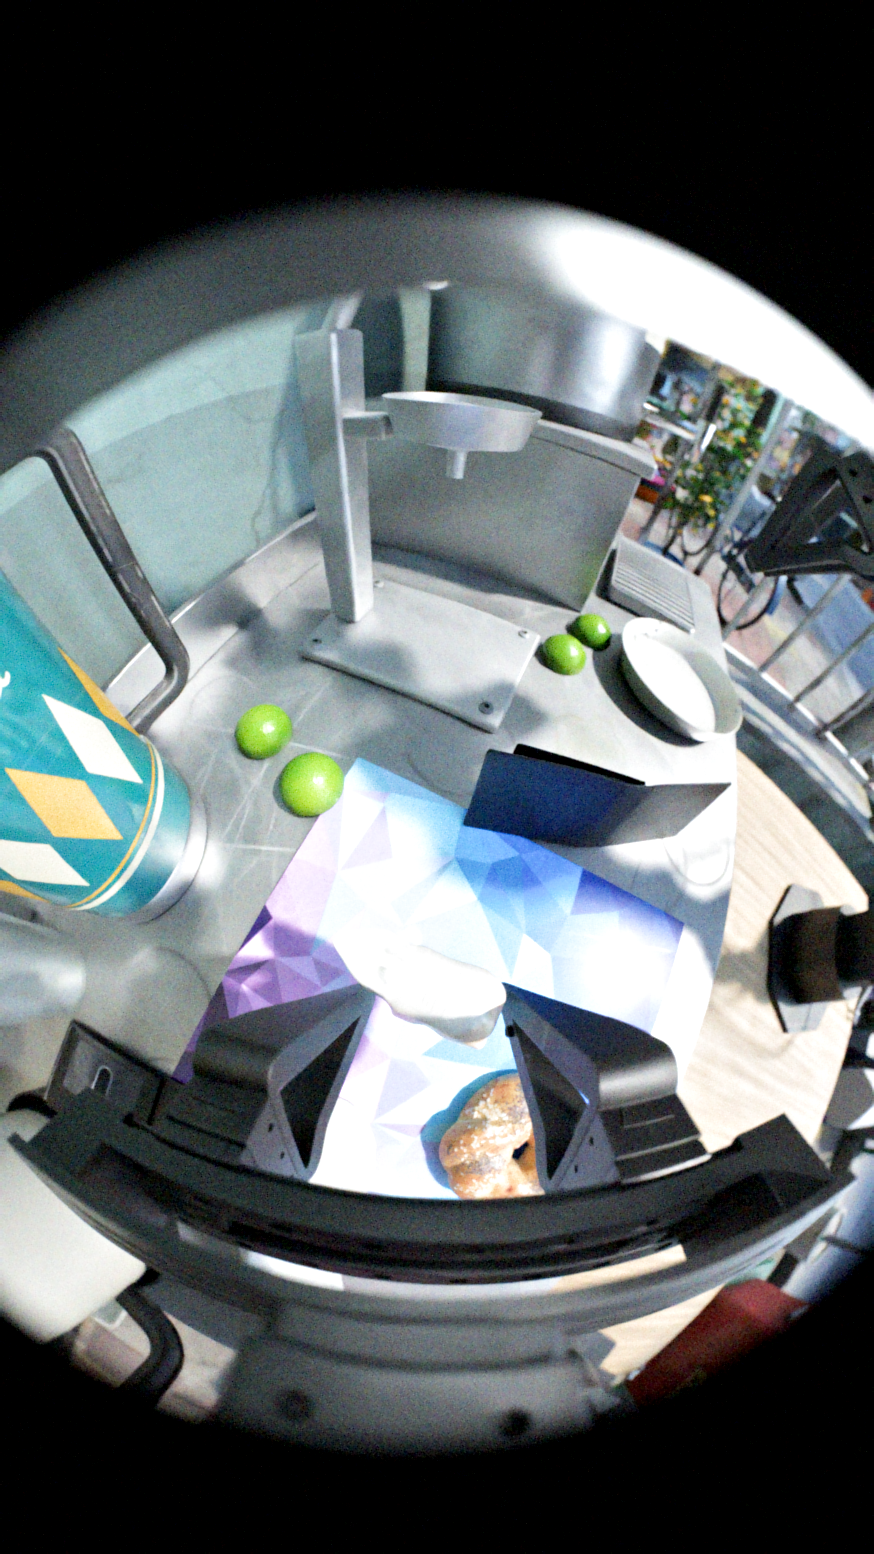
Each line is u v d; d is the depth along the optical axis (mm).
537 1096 80
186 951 198
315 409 121
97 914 167
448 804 234
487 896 213
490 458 219
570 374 133
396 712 264
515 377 151
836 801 545
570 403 161
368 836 226
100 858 135
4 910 167
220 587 252
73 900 136
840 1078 509
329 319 66
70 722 103
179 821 193
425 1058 178
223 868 219
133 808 149
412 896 212
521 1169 136
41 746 89
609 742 261
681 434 165
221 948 200
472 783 244
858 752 441
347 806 233
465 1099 169
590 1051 60
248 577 273
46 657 87
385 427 129
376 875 217
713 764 259
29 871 101
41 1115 114
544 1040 80
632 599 318
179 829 193
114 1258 64
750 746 657
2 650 63
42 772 92
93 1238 64
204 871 218
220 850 223
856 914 206
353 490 179
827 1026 236
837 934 212
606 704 276
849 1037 553
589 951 200
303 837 228
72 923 198
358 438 147
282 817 233
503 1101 151
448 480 256
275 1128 56
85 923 199
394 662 271
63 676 98
